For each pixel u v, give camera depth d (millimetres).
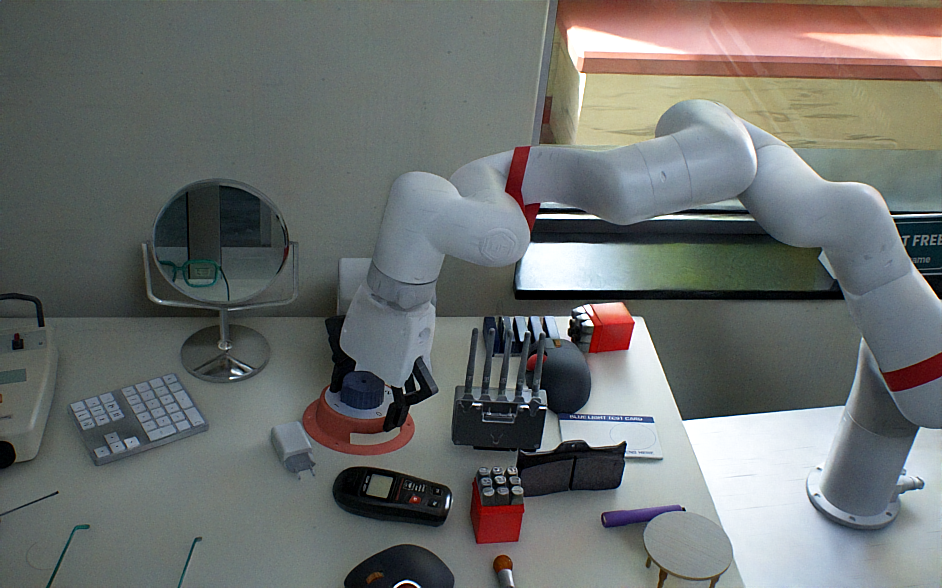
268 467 1492
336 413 1378
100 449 1480
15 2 1507
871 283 1386
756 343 1963
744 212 2014
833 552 1567
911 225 1907
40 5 1512
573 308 1882
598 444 1562
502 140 1692
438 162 1703
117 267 1755
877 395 1518
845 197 1289
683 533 1348
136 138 1635
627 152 1276
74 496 1429
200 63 1579
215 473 1477
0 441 1428
